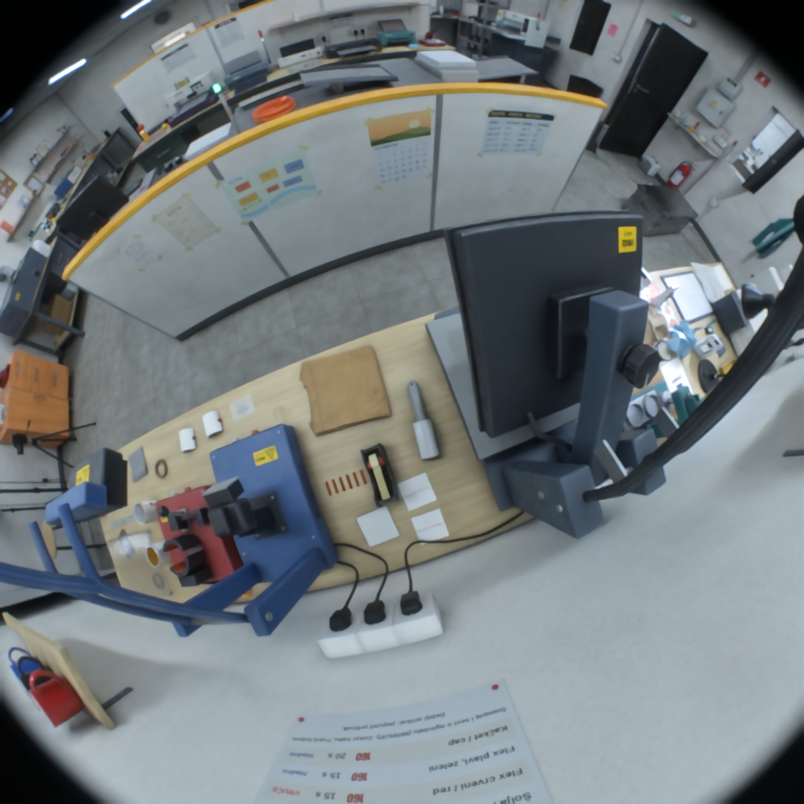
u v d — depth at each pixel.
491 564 0.597
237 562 0.701
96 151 1.356
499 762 0.124
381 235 1.602
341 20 0.917
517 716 0.179
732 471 0.378
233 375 1.661
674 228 1.756
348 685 0.302
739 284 1.660
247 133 0.672
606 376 0.347
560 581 0.414
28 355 1.047
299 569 0.533
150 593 0.711
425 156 1.079
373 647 0.388
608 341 0.318
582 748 0.105
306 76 0.715
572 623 0.297
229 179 0.818
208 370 1.670
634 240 0.344
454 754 0.148
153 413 1.631
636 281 0.393
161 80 0.715
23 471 0.999
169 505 0.690
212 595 0.458
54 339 1.603
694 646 0.139
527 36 1.343
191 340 1.707
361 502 0.775
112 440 1.602
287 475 0.703
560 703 0.174
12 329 0.867
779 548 0.142
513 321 0.391
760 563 0.155
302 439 0.801
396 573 0.733
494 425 0.504
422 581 0.632
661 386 0.786
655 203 1.509
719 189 1.304
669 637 0.175
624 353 0.310
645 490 0.415
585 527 0.407
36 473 1.168
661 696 0.112
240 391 0.824
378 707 0.246
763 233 1.059
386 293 1.726
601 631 0.252
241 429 0.806
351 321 1.701
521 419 0.513
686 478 0.495
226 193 0.878
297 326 1.702
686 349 0.793
